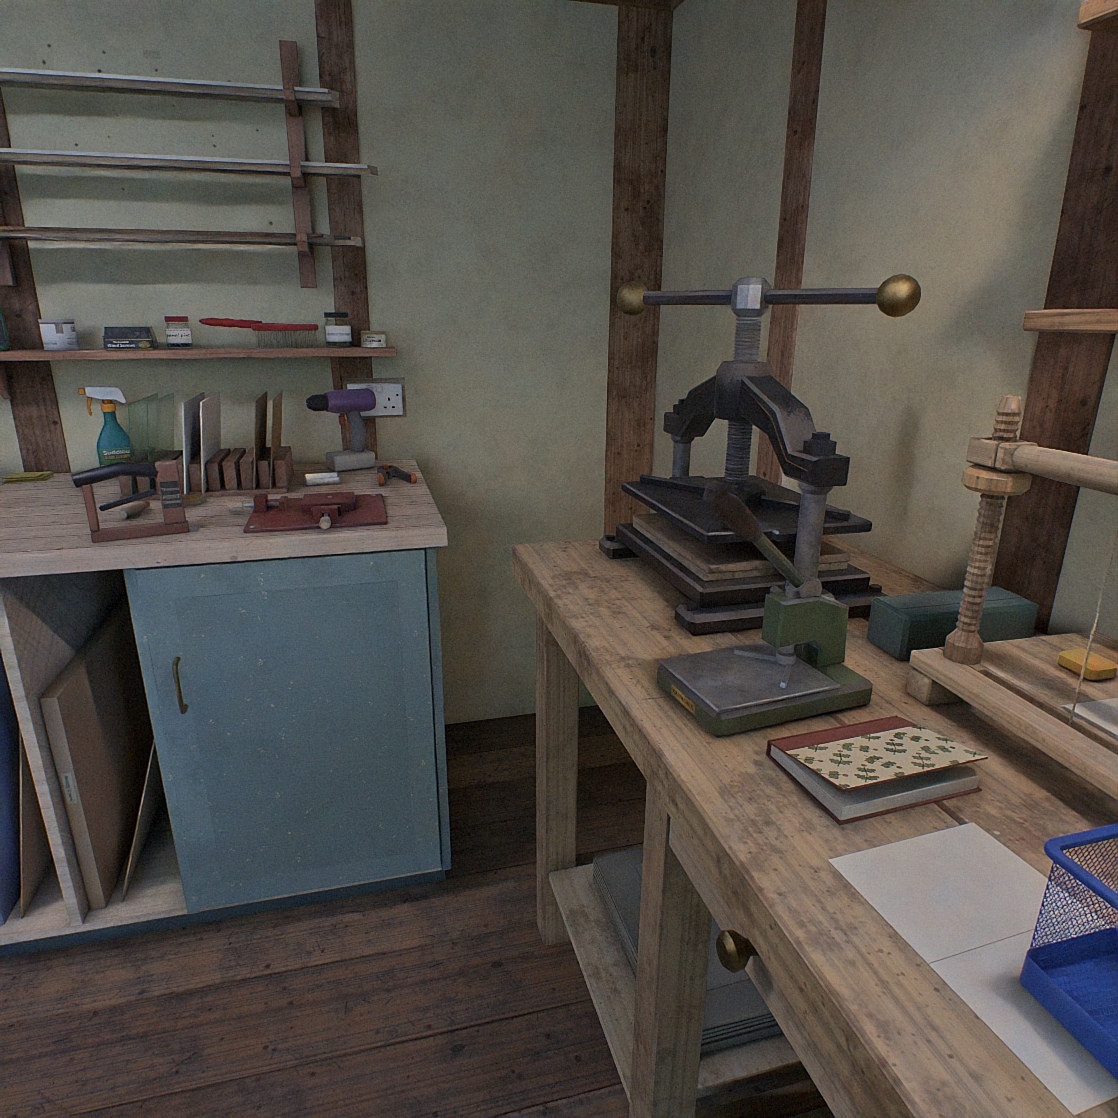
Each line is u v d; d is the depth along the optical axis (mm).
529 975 1512
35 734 1363
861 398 1358
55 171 1736
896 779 658
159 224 1822
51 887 1596
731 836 608
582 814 2008
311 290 1956
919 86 1163
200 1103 1255
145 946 1571
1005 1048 429
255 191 1855
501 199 2009
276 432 1738
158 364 1915
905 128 1199
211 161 1696
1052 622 1008
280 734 1464
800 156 1466
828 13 1360
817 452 926
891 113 1227
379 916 1659
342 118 1849
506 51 1904
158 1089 1277
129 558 1292
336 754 1509
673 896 860
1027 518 1025
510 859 1839
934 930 513
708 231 1878
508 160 1984
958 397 1138
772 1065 1121
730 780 682
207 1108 1247
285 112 1788
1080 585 963
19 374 1834
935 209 1152
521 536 2318
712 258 1869
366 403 1924
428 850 1639
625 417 2280
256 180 1848
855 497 1396
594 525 2371
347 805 1550
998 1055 425
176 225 1832
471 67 1895
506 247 2050
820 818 631
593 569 1254
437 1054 1346
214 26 1731
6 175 1707
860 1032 442
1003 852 589
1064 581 986
